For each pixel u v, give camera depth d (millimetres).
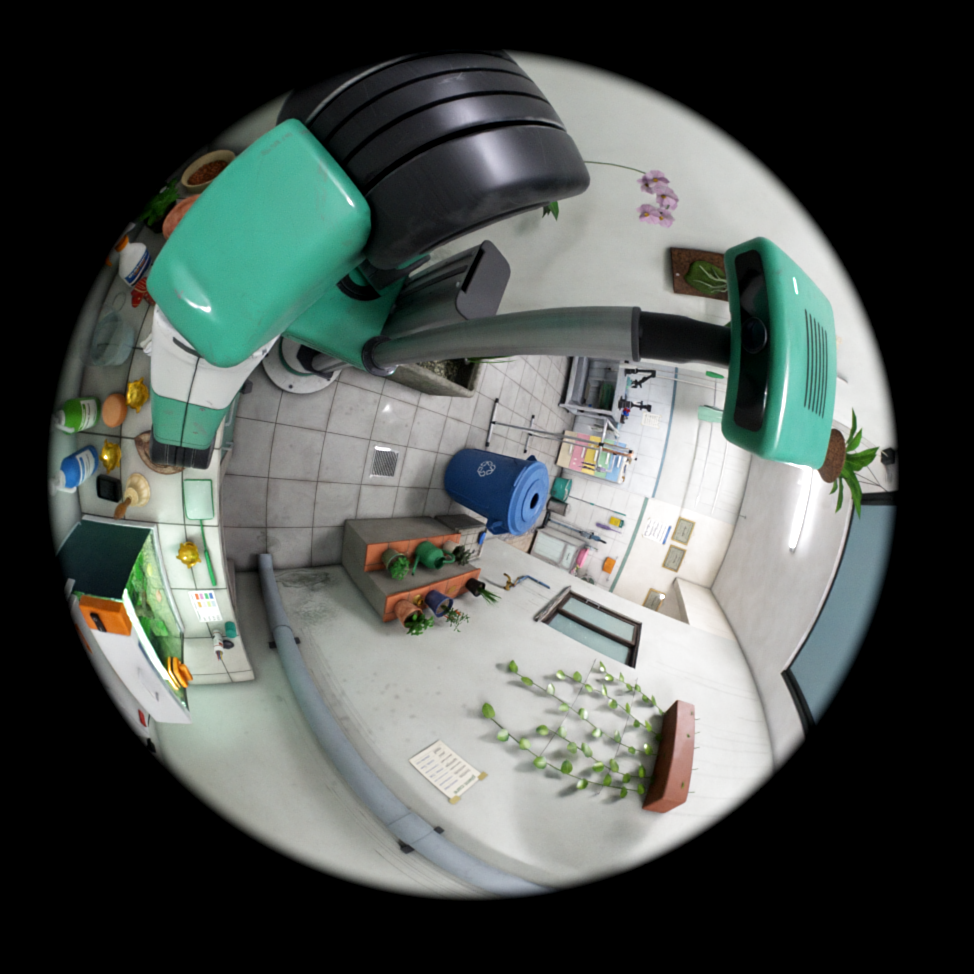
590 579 3408
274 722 368
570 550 3510
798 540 765
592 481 3811
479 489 1798
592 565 3658
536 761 468
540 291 769
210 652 355
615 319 162
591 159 183
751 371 78
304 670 591
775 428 69
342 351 409
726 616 1555
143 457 206
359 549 1324
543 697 832
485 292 357
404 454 1720
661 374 3091
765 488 1578
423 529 1729
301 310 76
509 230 495
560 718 705
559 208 364
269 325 58
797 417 59
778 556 1007
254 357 72
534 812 257
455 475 1973
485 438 2353
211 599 384
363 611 1160
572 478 4040
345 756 336
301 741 355
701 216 177
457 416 2003
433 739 552
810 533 622
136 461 201
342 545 1500
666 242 318
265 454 1019
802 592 517
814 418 52
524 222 449
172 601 272
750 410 85
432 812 248
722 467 2453
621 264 480
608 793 278
